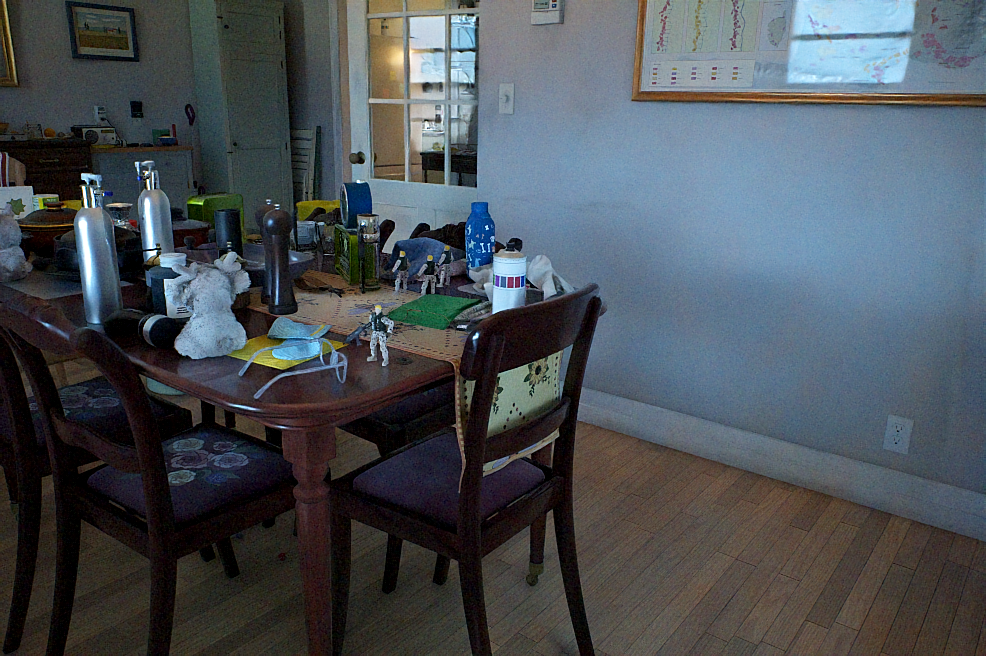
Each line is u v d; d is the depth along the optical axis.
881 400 2.331
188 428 1.899
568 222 2.873
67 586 1.571
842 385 2.392
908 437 2.301
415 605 1.880
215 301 1.263
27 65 5.022
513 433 1.370
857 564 2.091
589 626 1.818
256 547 2.108
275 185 6.283
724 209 2.500
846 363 2.370
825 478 2.463
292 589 1.931
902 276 2.223
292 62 6.440
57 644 1.577
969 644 1.785
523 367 1.449
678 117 2.528
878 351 2.306
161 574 1.362
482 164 3.059
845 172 2.256
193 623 1.797
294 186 6.590
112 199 5.266
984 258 2.090
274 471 1.569
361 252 1.710
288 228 1.509
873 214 2.234
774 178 2.383
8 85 4.924
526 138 2.907
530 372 1.470
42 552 2.063
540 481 1.598
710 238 2.550
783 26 2.257
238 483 1.511
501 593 1.933
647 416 2.827
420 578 1.987
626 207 2.713
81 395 1.901
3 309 1.282
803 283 2.397
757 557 2.114
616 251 2.775
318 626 1.328
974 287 2.119
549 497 1.564
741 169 2.439
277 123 6.186
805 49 2.234
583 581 1.989
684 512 2.341
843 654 1.743
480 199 3.103
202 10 5.677
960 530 2.251
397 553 1.907
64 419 1.430
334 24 6.029
